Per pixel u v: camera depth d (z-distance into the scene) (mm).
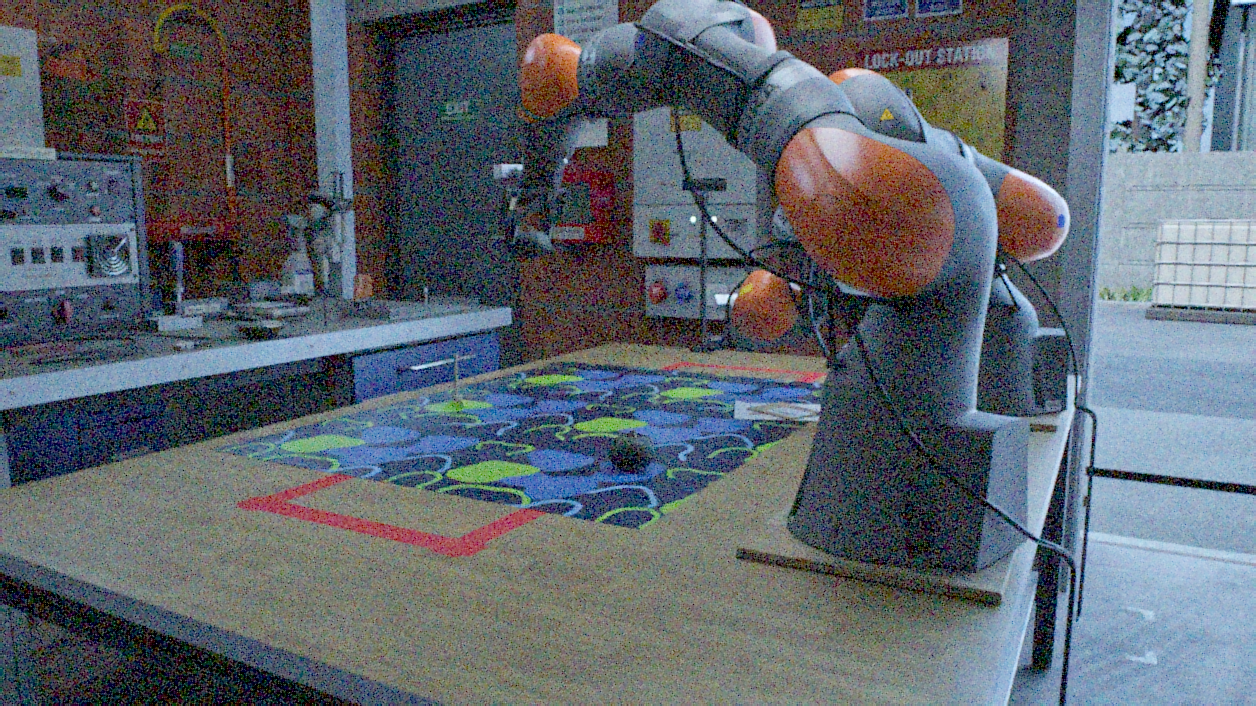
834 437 1004
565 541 1062
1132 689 2138
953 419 960
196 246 4159
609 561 999
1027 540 1005
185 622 859
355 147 4328
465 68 4126
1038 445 1501
